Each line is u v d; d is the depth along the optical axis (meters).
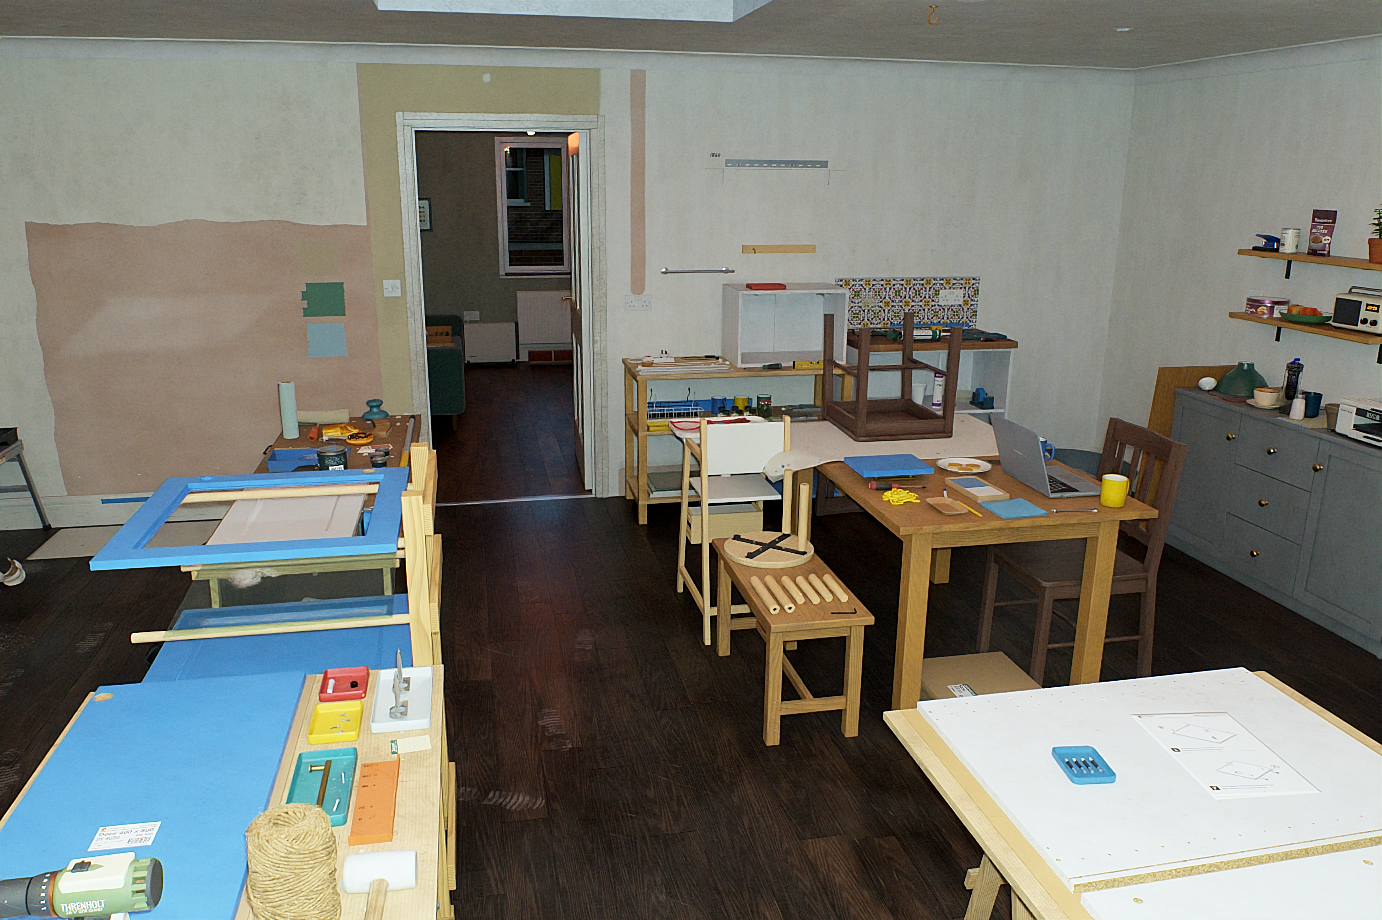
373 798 1.722
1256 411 4.557
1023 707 2.161
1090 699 2.195
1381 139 4.321
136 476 5.363
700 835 2.903
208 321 5.236
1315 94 4.651
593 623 4.264
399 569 4.818
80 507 5.328
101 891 1.186
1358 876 1.633
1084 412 6.418
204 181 5.060
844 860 2.800
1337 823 1.770
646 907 2.614
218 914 1.420
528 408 8.095
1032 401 6.322
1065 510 3.328
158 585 4.600
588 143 5.436
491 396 8.512
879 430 4.185
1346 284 4.542
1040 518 3.266
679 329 5.751
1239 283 5.189
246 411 5.391
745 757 3.295
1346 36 4.319
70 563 4.844
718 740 3.393
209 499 2.549
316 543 2.163
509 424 7.582
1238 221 5.172
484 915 2.579
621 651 4.017
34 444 5.217
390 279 5.365
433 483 2.390
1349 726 2.129
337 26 4.410
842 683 3.779
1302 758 1.971
